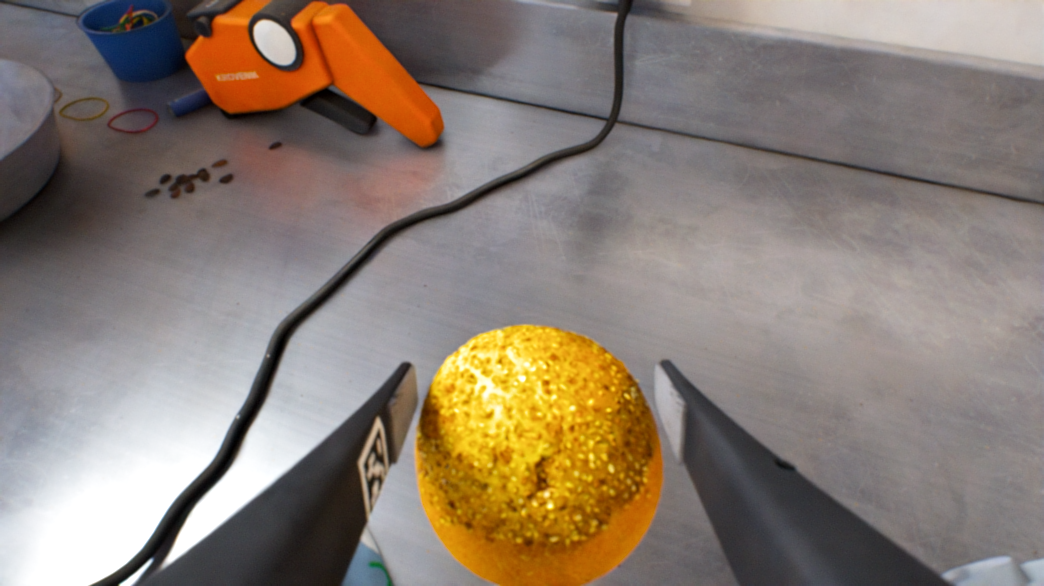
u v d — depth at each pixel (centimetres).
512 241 39.3
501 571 14.3
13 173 37.8
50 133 40.7
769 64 40.7
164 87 53.0
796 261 37.8
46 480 28.6
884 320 34.6
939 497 27.6
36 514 27.5
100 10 53.1
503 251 38.7
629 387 15.5
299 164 45.2
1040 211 40.7
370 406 13.3
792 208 41.2
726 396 31.3
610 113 48.2
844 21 39.1
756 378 32.0
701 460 12.0
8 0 64.9
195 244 39.5
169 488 28.3
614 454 14.2
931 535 26.5
